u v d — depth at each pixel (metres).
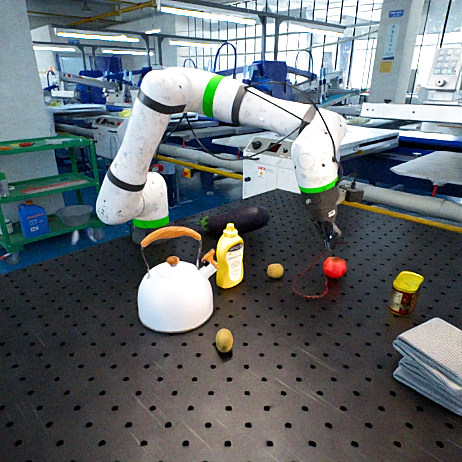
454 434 0.618
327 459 0.578
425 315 0.931
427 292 1.031
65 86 4.788
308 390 0.708
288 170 2.178
